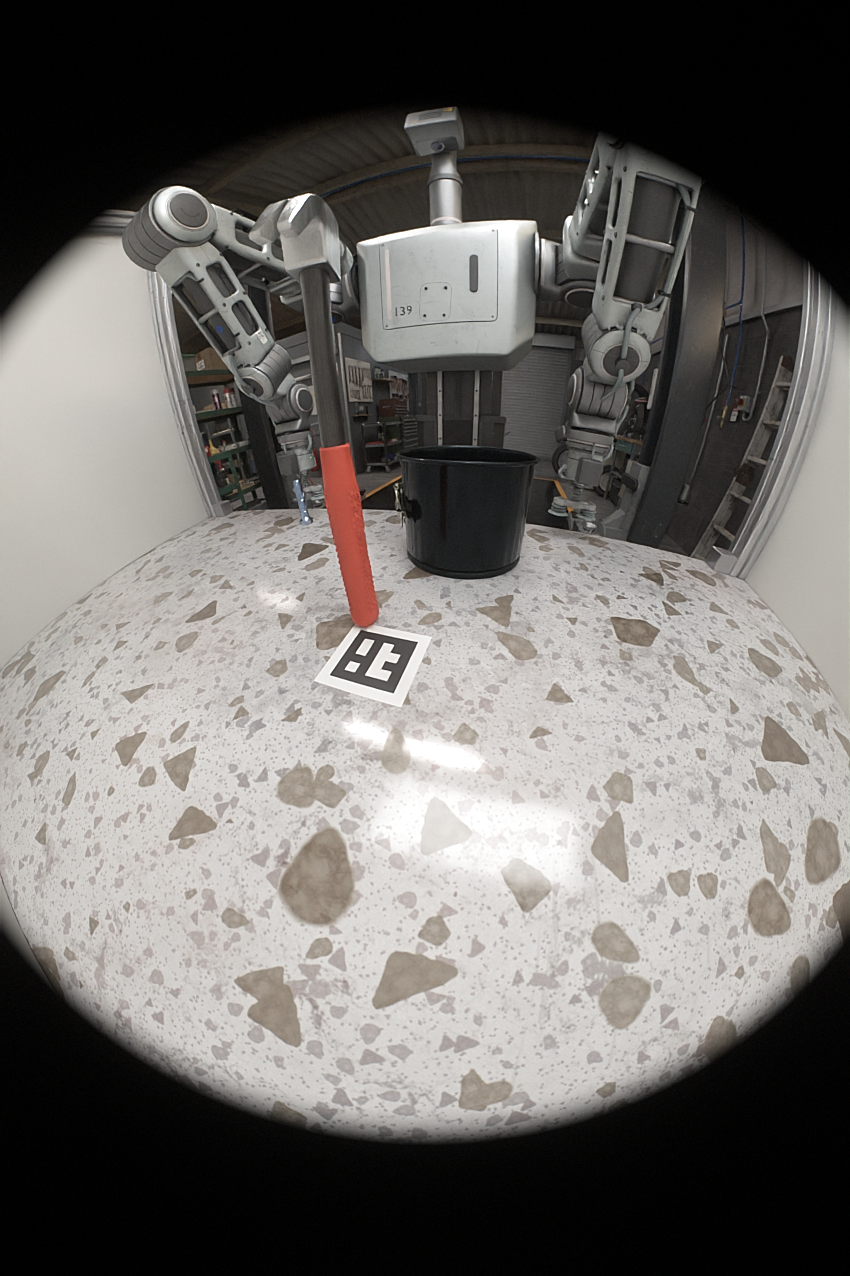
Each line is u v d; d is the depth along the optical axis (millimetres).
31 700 168
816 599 190
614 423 282
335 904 102
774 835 86
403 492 315
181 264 112
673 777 139
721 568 351
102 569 395
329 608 292
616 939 77
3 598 198
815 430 148
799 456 186
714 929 62
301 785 152
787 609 242
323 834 130
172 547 494
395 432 4583
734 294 687
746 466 1103
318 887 108
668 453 1157
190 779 146
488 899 104
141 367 317
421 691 209
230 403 1707
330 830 132
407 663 231
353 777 158
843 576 145
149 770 144
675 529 2275
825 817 74
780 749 130
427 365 434
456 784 155
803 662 192
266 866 112
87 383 230
